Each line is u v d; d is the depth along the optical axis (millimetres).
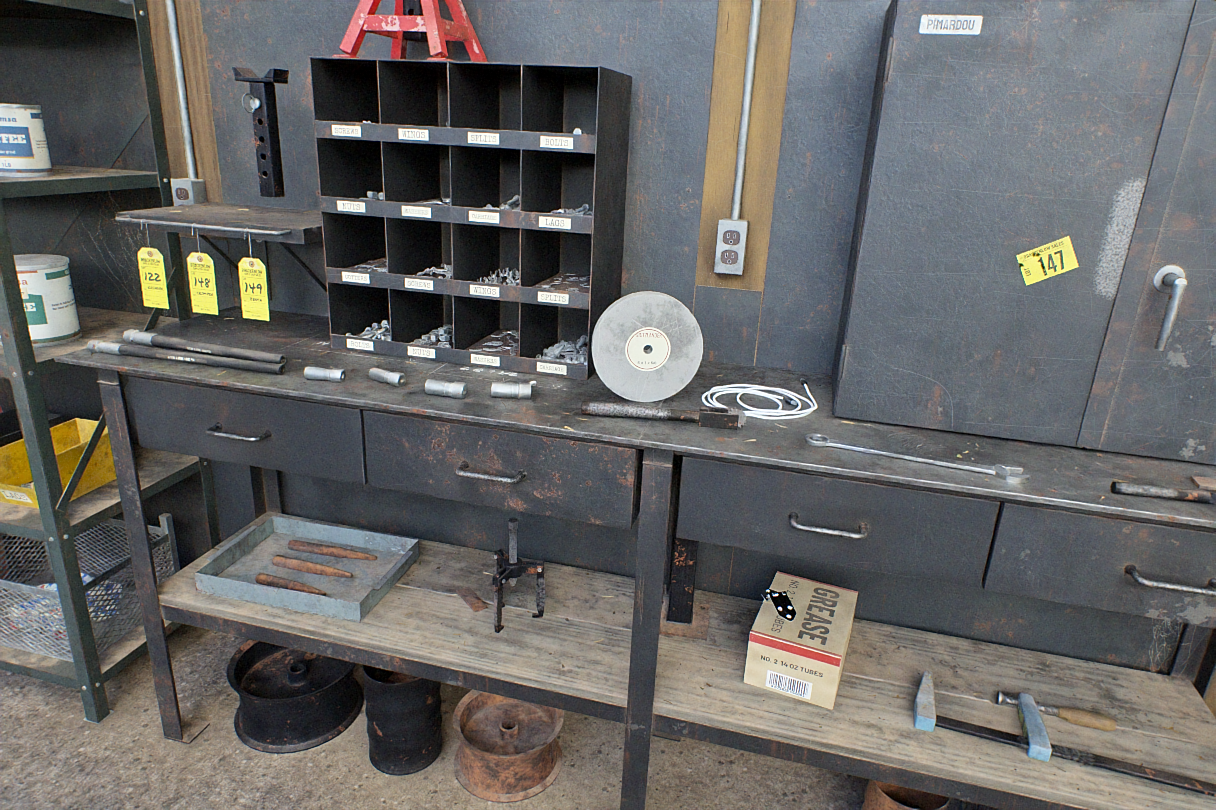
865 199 1262
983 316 1254
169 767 1771
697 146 1550
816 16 1426
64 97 1886
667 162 1575
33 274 1672
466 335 1608
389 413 1413
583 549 1918
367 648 1605
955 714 1476
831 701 1466
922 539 1229
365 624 1652
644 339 1368
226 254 1910
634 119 1565
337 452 1466
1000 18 1121
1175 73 1090
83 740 1833
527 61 1582
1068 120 1139
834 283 1567
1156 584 1120
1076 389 1253
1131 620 1630
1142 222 1153
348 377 1461
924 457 1203
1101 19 1092
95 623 2049
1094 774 1350
